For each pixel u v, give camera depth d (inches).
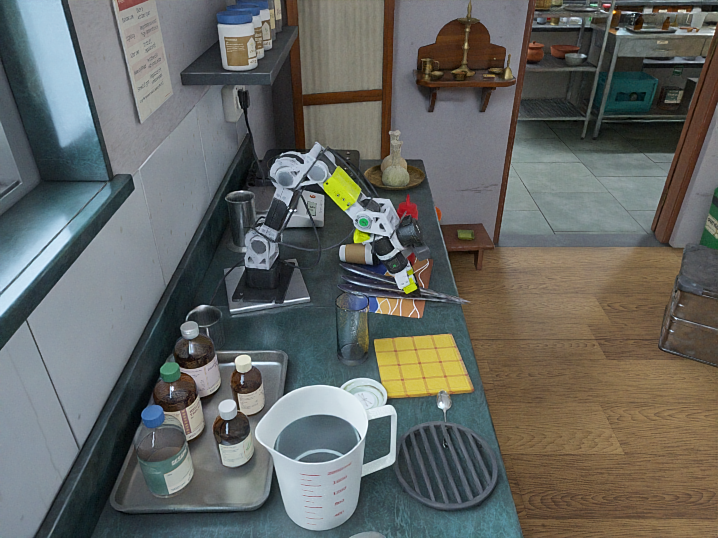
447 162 115.59
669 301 103.90
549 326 101.96
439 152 114.40
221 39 51.86
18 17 31.81
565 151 178.96
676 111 187.76
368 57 96.15
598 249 125.78
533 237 130.44
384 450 38.90
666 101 187.32
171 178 49.80
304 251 62.22
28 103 34.44
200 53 59.38
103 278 36.55
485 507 35.16
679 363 93.55
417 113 110.01
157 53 45.63
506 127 111.64
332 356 47.26
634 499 71.65
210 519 34.45
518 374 91.18
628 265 119.98
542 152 178.20
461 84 97.56
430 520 34.40
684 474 74.90
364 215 47.86
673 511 70.24
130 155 41.13
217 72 52.61
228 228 66.82
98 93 36.14
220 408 35.55
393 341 48.50
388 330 50.26
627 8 249.63
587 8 175.58
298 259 60.75
